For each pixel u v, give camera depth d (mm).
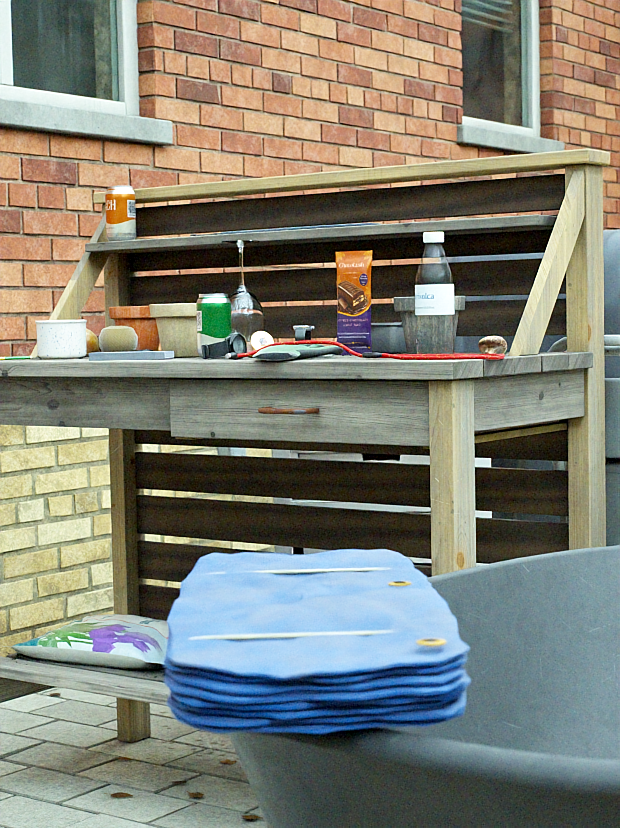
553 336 3884
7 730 3739
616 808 1025
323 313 3244
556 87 6992
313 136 5495
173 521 3529
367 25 5757
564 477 2936
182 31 4922
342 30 5625
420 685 1207
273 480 3350
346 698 1065
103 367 2876
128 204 3396
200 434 2786
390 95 5892
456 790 1081
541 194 2927
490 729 1680
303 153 5448
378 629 1200
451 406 2458
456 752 1040
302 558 1537
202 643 1175
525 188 2946
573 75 7134
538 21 6988
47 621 4484
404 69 5967
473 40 7530
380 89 5840
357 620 1238
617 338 2886
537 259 2941
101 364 2878
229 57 5104
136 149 4749
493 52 7469
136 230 3539
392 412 2539
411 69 6008
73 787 3268
